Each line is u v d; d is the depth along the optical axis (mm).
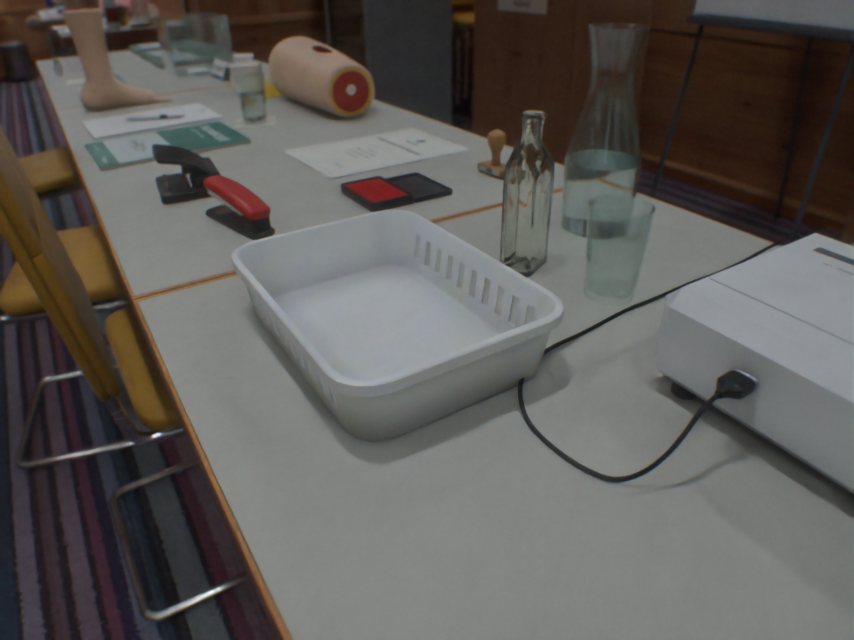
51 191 2038
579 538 403
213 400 536
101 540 1307
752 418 452
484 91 2773
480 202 944
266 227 841
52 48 6697
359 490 444
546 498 434
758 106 2825
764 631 341
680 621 349
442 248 674
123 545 1271
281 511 427
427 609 361
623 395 532
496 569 384
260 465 466
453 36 4065
